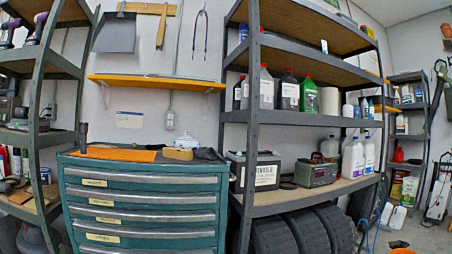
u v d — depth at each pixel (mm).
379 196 1292
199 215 621
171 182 597
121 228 556
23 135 450
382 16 1754
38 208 448
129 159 612
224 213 682
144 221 564
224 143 1189
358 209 1210
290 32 1262
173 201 596
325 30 1131
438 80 1124
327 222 803
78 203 524
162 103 1090
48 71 805
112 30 948
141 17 1057
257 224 779
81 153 569
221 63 1199
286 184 1022
